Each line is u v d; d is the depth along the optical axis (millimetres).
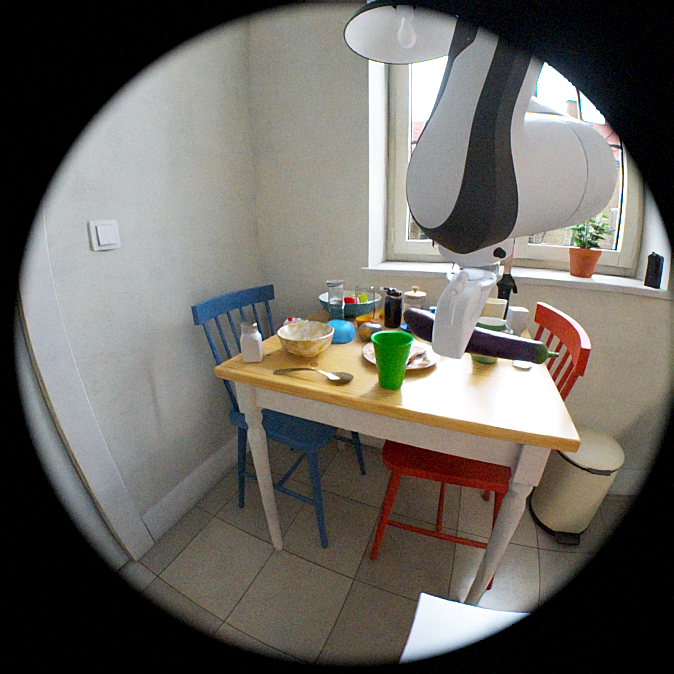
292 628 713
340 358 733
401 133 1201
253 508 1124
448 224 192
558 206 189
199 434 1151
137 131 754
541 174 169
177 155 901
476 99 145
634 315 878
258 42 1049
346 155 1088
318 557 936
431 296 1140
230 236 1190
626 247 1006
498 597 765
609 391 983
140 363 888
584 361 520
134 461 886
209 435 1204
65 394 661
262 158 1221
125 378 844
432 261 1351
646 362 899
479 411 510
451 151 168
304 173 1174
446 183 177
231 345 1275
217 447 1254
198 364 1115
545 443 441
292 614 754
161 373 965
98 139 650
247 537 1000
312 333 819
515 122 146
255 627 706
